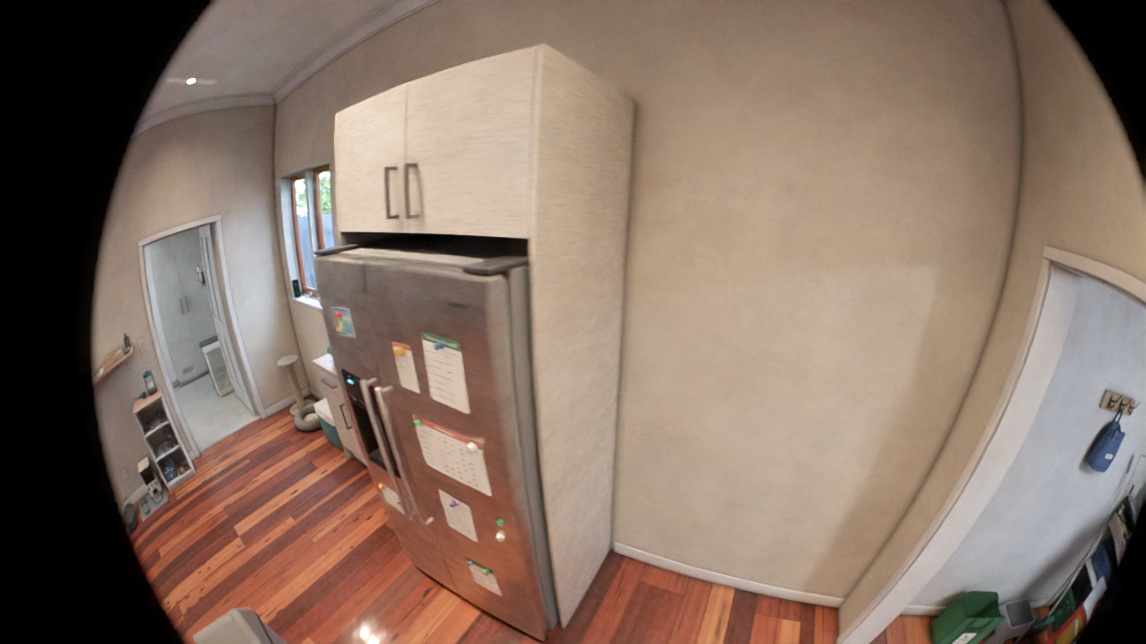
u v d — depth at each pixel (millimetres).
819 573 1572
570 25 1136
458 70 741
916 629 1334
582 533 1516
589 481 1479
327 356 2141
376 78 1536
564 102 790
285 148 2106
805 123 1008
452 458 1033
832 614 1560
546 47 665
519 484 1013
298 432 2560
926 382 1118
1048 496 961
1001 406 813
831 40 866
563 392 1113
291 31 1105
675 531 1799
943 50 714
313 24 1152
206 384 2834
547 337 965
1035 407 743
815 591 1622
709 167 1174
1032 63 487
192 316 2722
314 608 1246
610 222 1194
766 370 1344
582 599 1702
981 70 675
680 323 1408
